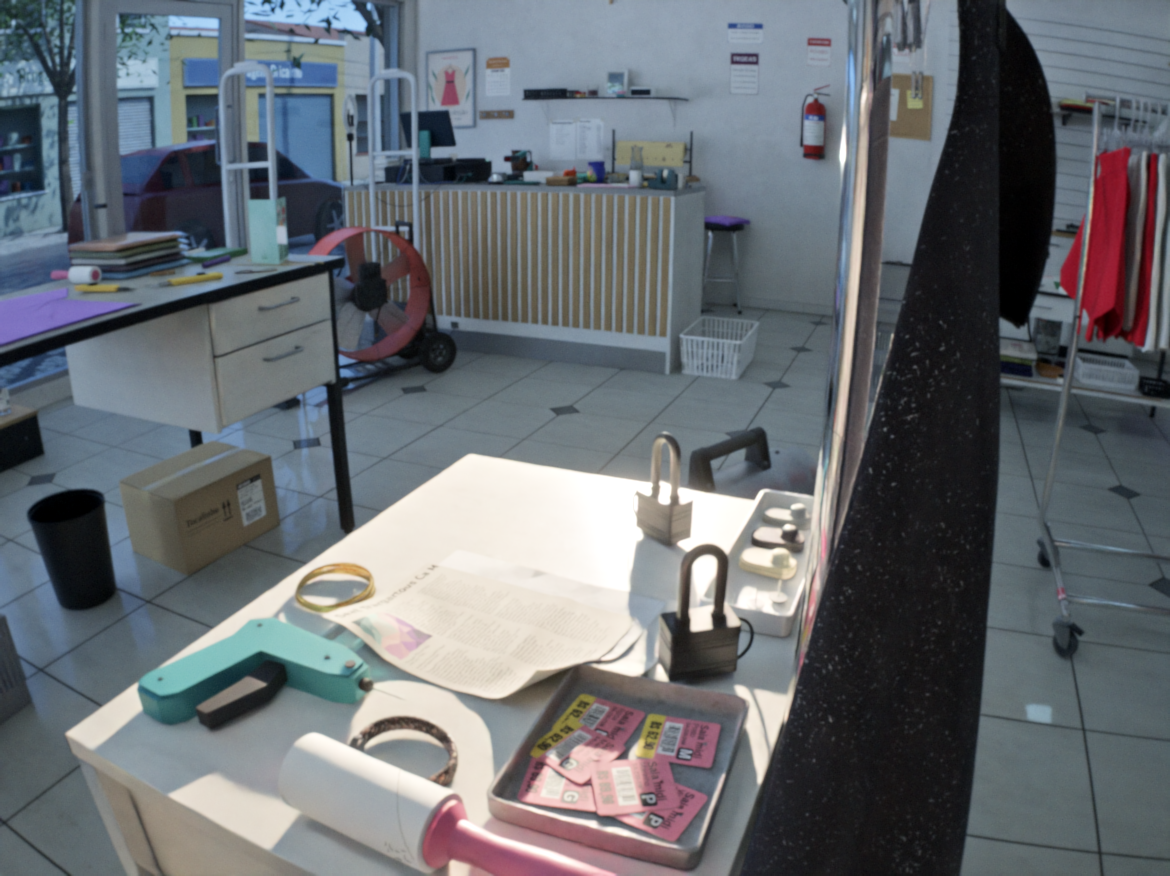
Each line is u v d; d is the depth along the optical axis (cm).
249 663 56.9
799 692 31.7
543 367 439.0
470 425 353.1
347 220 472.6
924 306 26.7
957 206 25.9
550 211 425.4
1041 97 26.9
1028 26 461.9
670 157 567.4
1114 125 460.4
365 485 292.3
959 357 27.1
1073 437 349.4
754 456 218.6
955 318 26.7
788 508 85.3
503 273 445.8
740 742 52.7
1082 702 174.3
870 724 31.5
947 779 32.2
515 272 443.0
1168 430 361.5
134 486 226.9
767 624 65.2
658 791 48.5
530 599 70.3
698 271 456.9
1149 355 498.3
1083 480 302.0
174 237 219.5
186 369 194.5
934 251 26.2
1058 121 475.0
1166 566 233.9
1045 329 448.6
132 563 231.7
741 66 544.9
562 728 54.2
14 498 270.6
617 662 61.6
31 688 169.9
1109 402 402.7
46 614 201.0
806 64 528.4
